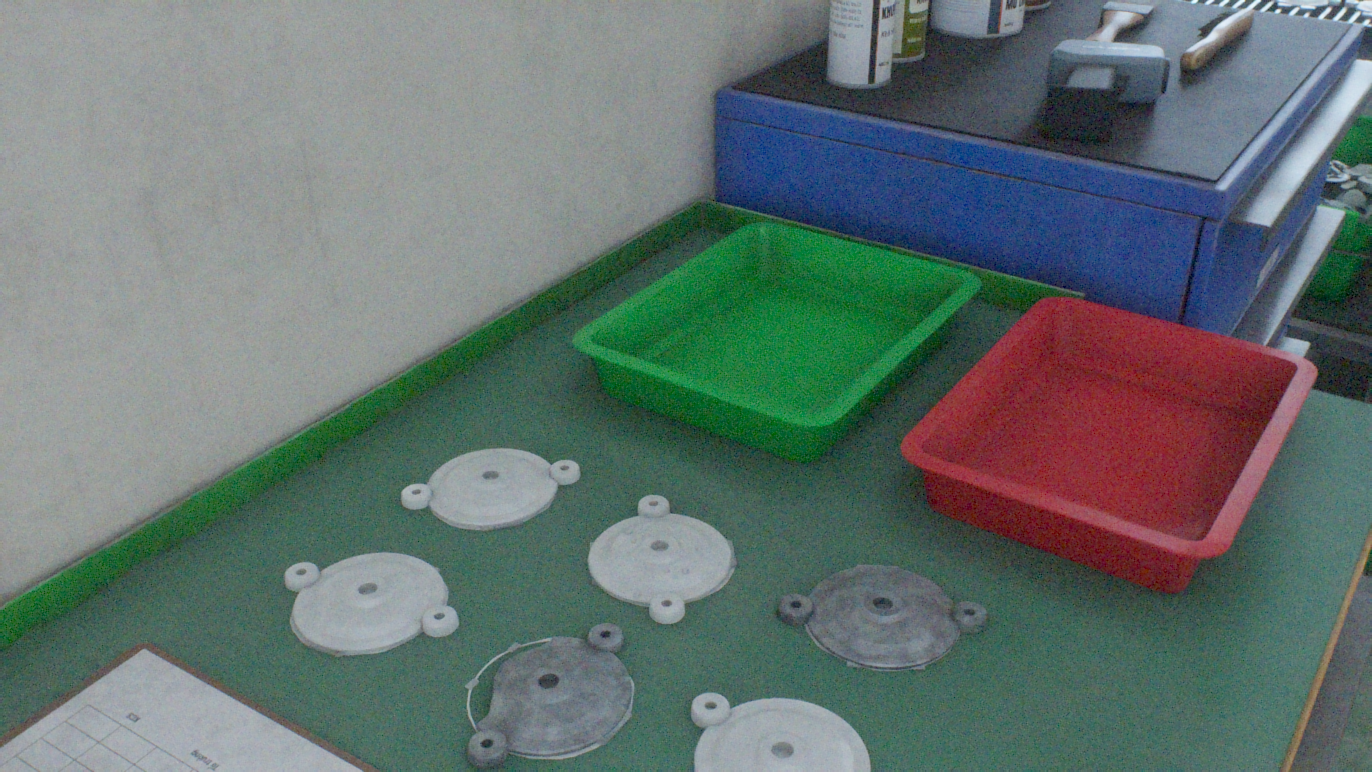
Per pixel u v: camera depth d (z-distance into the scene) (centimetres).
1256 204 110.8
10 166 71.9
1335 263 249.6
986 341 111.9
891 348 110.4
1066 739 71.9
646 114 121.5
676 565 84.3
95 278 78.2
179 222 82.1
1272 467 94.6
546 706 73.4
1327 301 254.3
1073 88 112.6
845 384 105.3
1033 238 116.5
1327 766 79.3
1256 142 114.5
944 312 105.9
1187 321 111.8
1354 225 242.2
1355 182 274.5
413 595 82.2
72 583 82.2
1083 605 81.6
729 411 96.9
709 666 77.3
